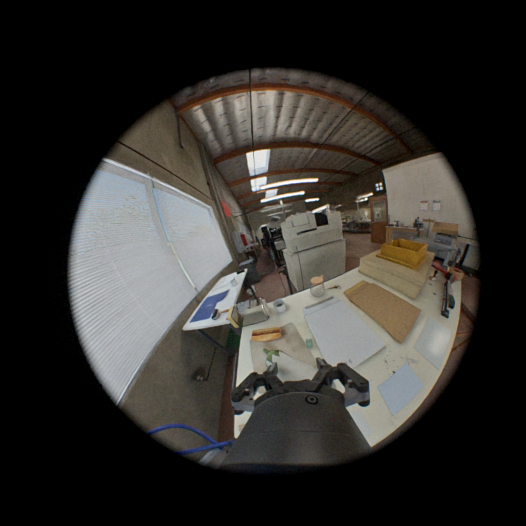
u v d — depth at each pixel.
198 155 1.155
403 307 0.214
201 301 1.007
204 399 0.329
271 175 4.429
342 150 2.178
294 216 1.285
